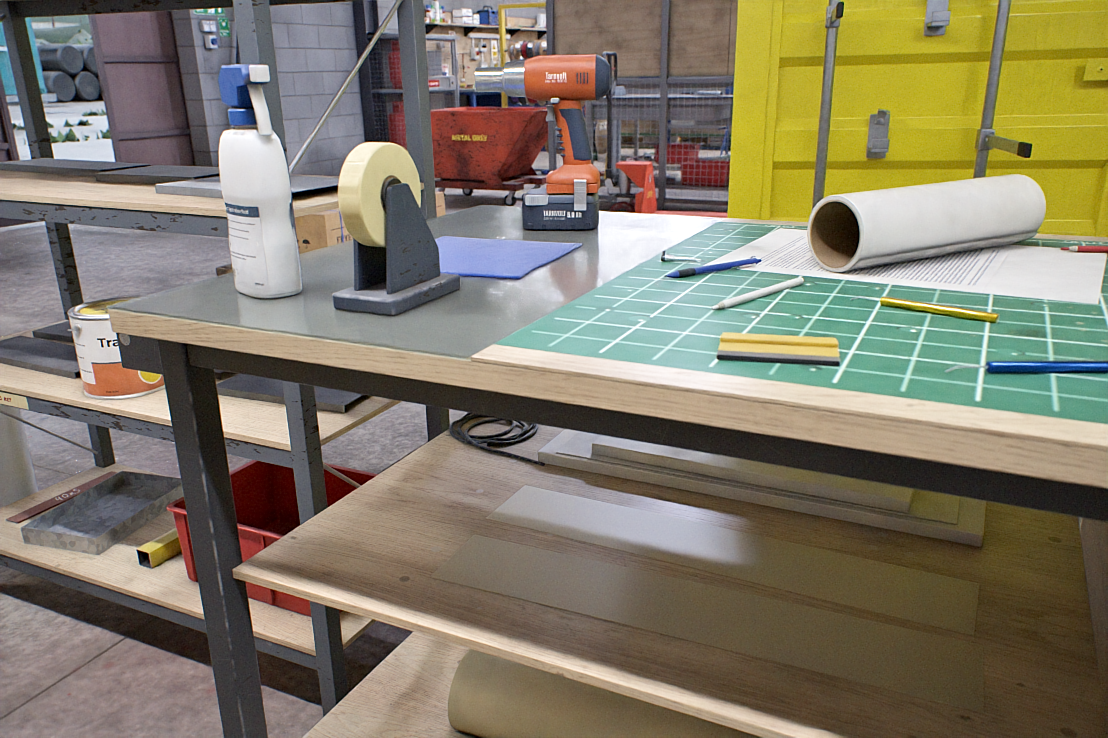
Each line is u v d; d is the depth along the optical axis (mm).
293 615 1699
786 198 2995
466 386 790
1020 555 1094
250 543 1693
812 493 1206
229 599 1099
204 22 7923
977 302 917
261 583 1079
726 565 1080
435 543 1145
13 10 1999
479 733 1260
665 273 1073
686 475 1275
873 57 2784
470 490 1287
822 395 672
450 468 1359
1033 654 914
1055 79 2725
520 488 1290
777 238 1270
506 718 1227
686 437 747
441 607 1009
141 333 961
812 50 2806
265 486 1996
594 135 9080
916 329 830
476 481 1314
